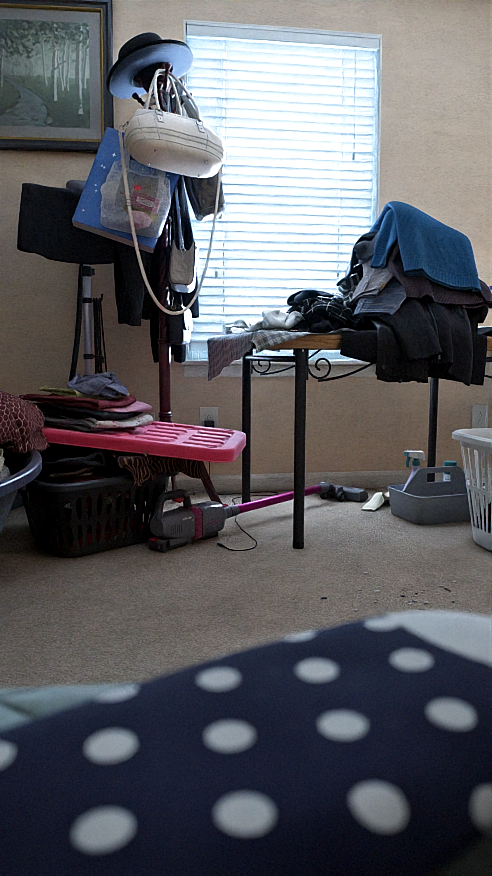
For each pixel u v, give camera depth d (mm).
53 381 3123
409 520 2713
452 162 3262
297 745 133
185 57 2615
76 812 115
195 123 2426
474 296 2412
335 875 104
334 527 2627
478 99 3241
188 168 2404
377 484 3403
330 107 3180
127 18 2966
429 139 3231
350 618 1720
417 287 2377
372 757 128
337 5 3089
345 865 106
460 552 2294
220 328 3244
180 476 3260
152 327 2921
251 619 1713
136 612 1756
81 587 1942
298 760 128
